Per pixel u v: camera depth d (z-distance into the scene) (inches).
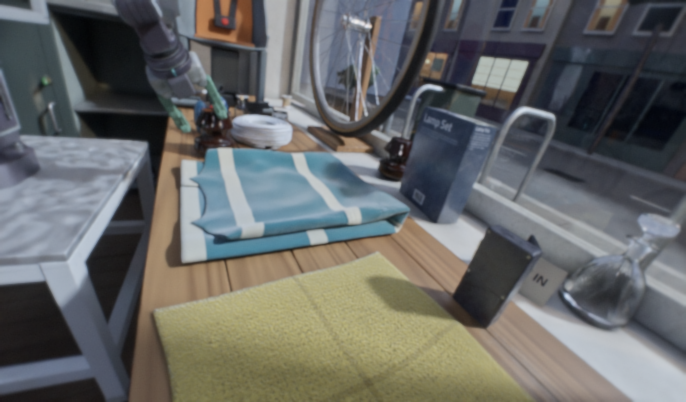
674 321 13.19
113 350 19.89
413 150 23.00
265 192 18.44
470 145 17.77
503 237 11.02
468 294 12.69
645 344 13.04
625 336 13.32
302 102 56.18
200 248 12.22
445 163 19.57
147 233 33.31
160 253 12.51
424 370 9.67
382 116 27.43
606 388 10.34
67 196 18.89
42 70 37.87
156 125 63.90
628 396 10.21
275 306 10.98
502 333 12.08
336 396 8.34
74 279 15.24
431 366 9.86
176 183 18.69
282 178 20.81
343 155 32.07
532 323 12.98
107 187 20.97
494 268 11.47
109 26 51.35
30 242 14.45
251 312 10.49
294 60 58.56
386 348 10.20
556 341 12.18
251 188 18.86
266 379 8.40
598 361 11.57
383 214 16.88
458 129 18.36
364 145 35.05
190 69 17.08
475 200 23.33
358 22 30.58
